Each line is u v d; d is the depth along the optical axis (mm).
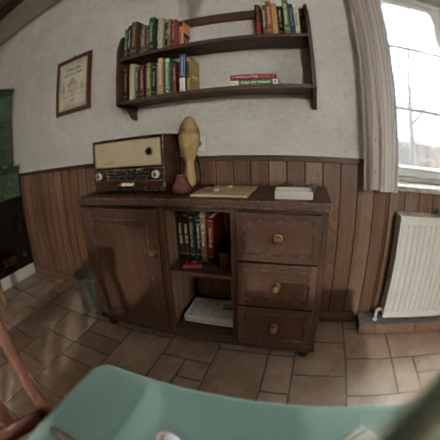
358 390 1070
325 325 1627
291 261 1208
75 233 2074
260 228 1215
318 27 1225
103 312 1643
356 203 1443
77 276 1876
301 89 1234
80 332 1583
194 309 1613
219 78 1469
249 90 1311
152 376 1273
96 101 1720
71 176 1939
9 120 1980
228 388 1200
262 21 1171
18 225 2123
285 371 1286
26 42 1768
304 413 297
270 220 1187
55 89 1795
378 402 961
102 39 1579
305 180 1493
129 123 1695
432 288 1290
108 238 1461
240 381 1243
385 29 1026
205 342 1555
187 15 1394
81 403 303
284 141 1473
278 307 1285
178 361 1395
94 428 265
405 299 1359
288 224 1176
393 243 1379
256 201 1178
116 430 269
